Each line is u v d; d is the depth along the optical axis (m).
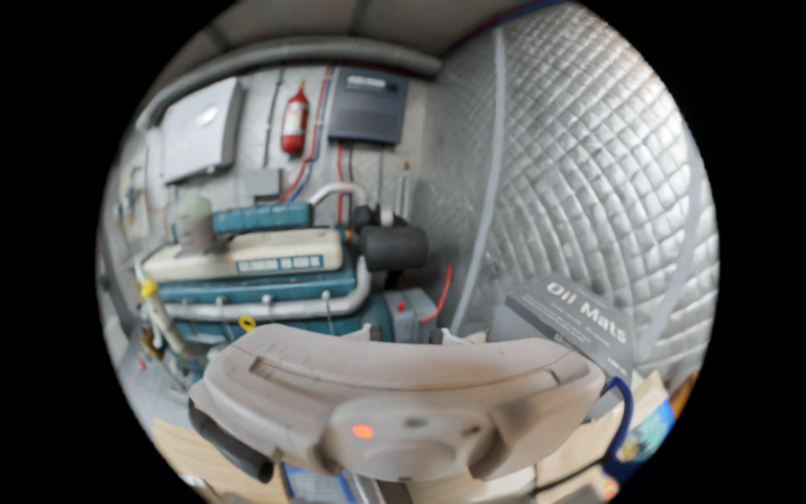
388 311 0.758
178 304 0.244
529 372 0.063
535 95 0.280
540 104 0.282
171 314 0.209
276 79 0.440
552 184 0.341
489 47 0.308
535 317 0.175
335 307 0.471
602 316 0.163
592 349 0.111
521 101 0.333
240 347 0.057
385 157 0.928
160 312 0.144
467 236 0.694
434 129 0.806
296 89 0.534
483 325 0.629
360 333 0.122
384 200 1.042
